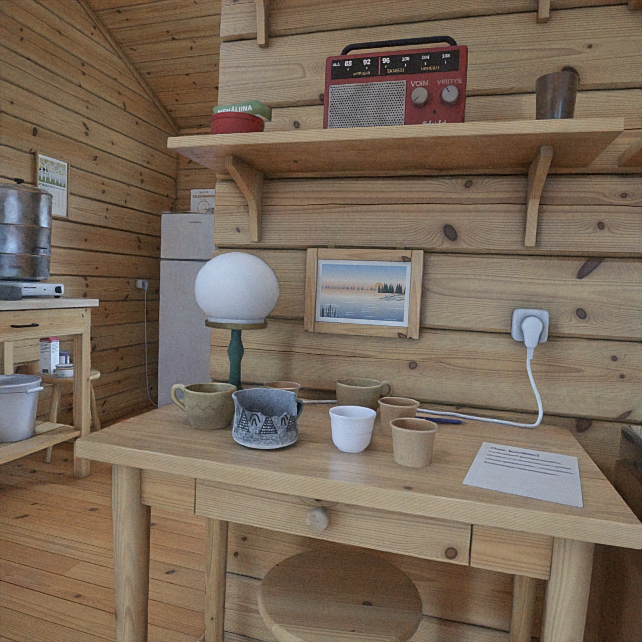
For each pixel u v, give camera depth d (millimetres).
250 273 953
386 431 871
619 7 921
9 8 2432
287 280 1142
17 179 2200
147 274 3705
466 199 1021
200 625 1388
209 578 1133
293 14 1101
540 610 1026
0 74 2416
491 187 1006
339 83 906
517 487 652
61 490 2226
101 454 759
